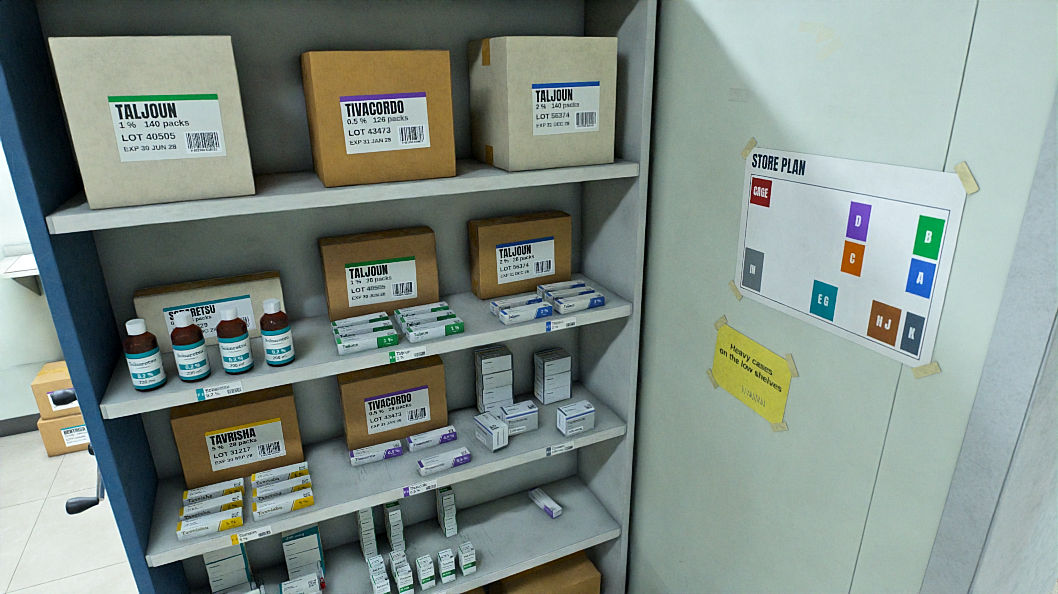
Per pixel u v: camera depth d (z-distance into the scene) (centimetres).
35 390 293.0
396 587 157.0
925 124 85.2
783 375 117.5
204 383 116.4
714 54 121.2
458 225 156.3
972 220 81.5
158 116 100.4
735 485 135.8
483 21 143.0
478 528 177.2
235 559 149.6
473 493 185.2
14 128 91.4
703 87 125.6
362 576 160.6
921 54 84.1
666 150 140.1
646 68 133.8
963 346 85.1
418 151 120.8
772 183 112.6
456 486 181.7
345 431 155.2
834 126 98.8
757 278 119.9
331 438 159.9
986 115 77.8
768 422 123.3
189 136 103.1
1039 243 74.1
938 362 88.9
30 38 102.8
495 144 135.0
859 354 101.2
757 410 125.6
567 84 129.4
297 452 148.1
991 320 81.2
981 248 80.9
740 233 122.3
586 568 184.7
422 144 120.7
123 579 228.9
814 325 108.8
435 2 137.3
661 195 144.5
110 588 224.8
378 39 134.7
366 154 117.0
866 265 97.3
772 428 122.3
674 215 141.1
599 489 186.8
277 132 132.1
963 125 80.6
